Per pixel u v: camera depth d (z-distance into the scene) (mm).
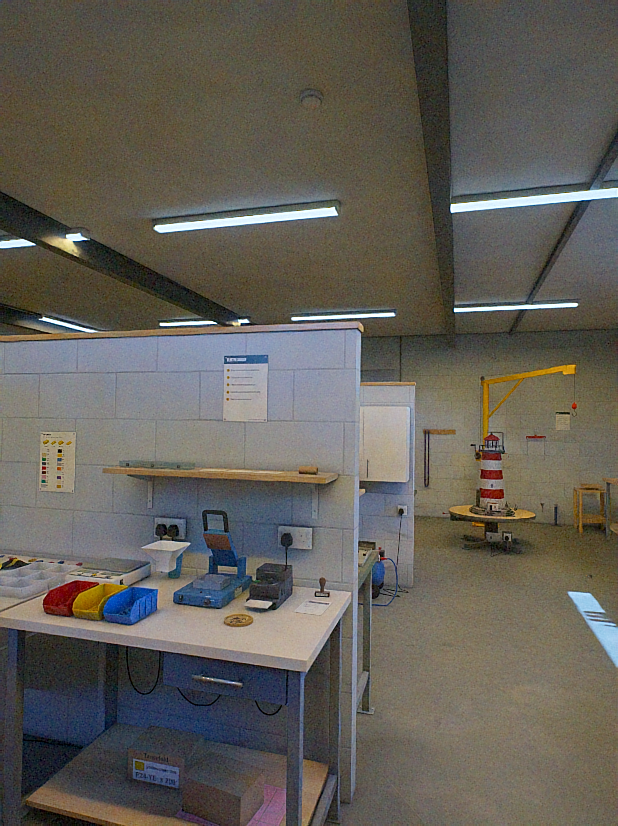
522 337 8868
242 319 7967
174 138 3029
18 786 1859
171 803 1883
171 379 2456
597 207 3882
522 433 8823
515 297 6571
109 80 2525
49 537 2618
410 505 5128
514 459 8845
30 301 7181
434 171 2922
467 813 2126
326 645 2216
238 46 2286
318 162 3280
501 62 2361
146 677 2446
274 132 2952
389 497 5186
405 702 2977
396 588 4653
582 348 8610
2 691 1905
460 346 9140
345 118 2808
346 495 2212
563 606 4635
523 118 2784
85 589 1900
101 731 2446
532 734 2683
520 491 8805
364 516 5248
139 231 4504
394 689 3123
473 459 9026
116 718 2393
